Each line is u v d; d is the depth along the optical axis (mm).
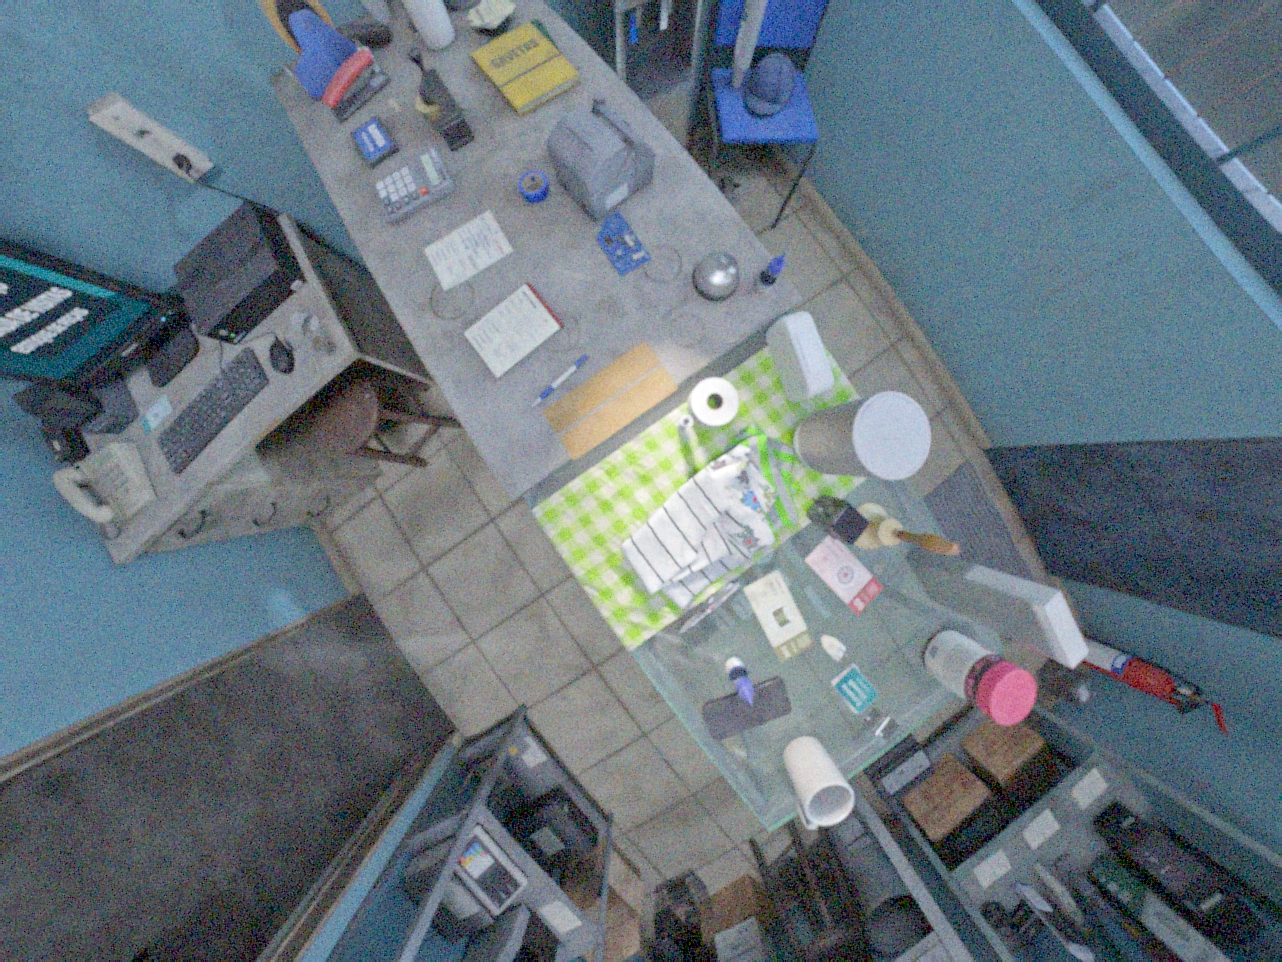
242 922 1352
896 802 1219
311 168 725
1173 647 1032
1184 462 777
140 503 678
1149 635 1086
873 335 1482
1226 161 546
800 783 424
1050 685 1358
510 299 510
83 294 517
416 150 530
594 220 515
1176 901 803
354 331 797
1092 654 1237
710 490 470
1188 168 572
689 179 527
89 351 581
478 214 524
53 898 1359
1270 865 837
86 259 574
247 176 645
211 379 714
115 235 573
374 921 732
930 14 715
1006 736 1198
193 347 704
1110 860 890
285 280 676
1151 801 966
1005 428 1285
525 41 520
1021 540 1444
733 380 512
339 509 1445
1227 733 911
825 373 436
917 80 839
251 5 464
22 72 425
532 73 517
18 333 512
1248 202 549
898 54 832
